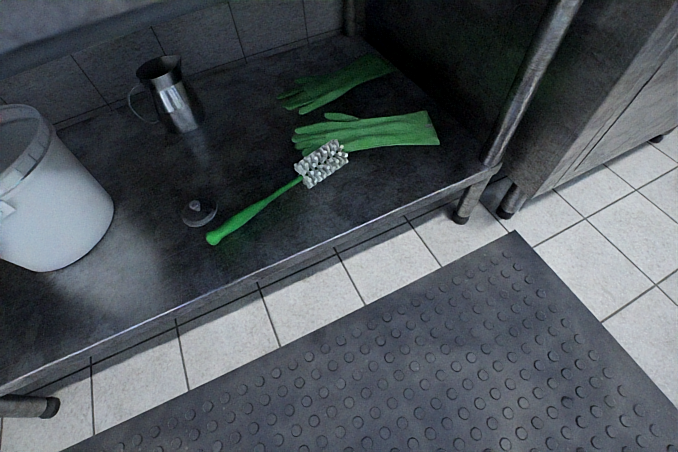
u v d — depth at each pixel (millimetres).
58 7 143
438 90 710
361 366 577
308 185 554
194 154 639
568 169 551
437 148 596
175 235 530
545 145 511
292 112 689
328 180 571
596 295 616
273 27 812
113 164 644
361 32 931
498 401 528
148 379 593
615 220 706
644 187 751
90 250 527
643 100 450
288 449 513
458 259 683
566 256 667
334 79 729
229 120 691
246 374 585
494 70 544
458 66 620
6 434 551
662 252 654
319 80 735
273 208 546
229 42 793
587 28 380
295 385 566
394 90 706
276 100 718
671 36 340
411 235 726
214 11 723
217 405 558
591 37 380
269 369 586
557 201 747
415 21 681
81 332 447
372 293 657
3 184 370
